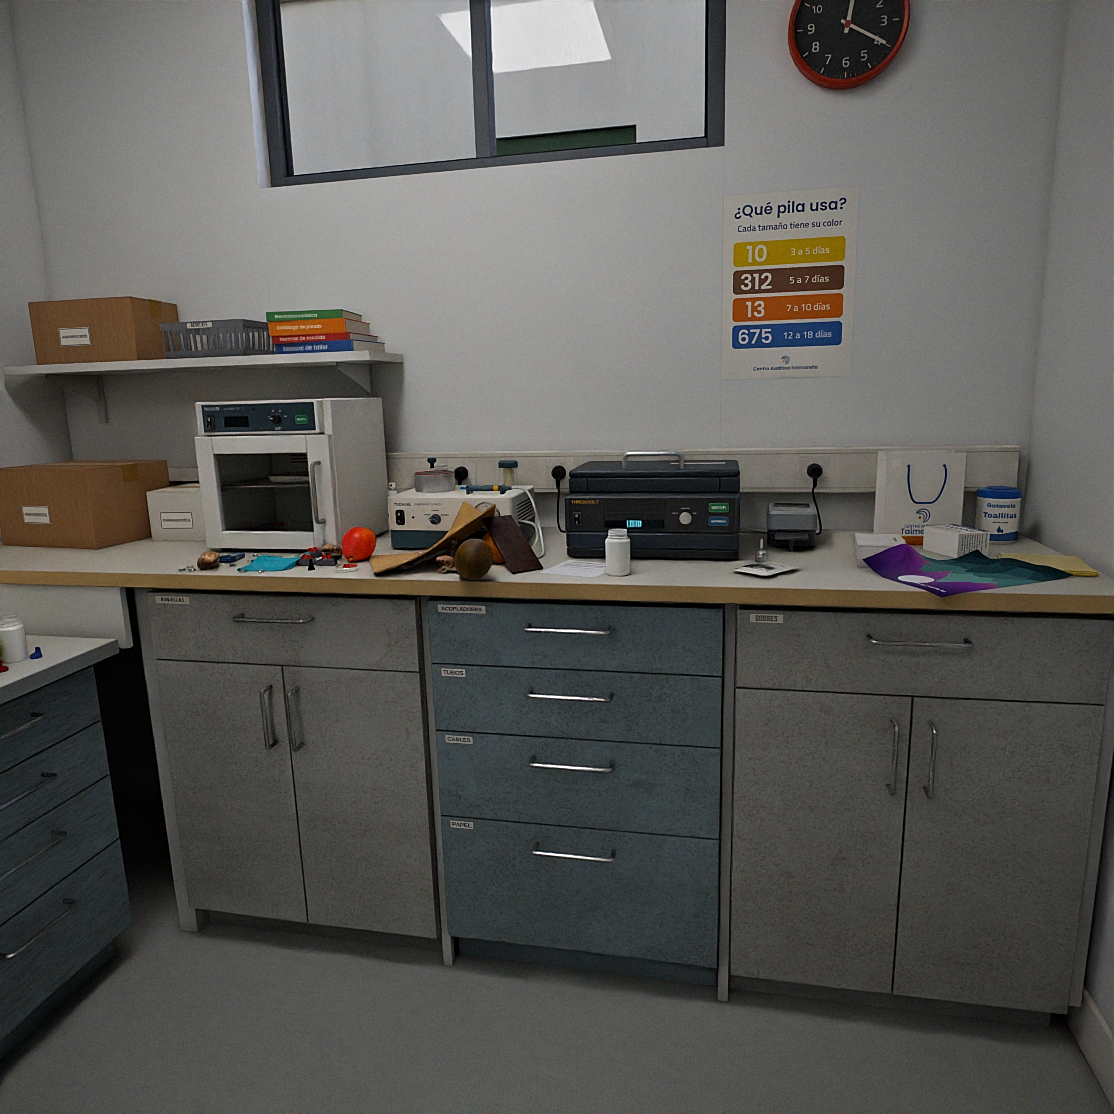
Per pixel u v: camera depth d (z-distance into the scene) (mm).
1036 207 1715
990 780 1400
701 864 1549
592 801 1571
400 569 1617
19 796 1442
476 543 1460
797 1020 1572
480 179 1947
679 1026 1566
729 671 1484
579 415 2013
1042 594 1294
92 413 2308
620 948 1625
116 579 1665
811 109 1767
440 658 1577
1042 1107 1364
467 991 1674
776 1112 1372
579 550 1663
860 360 1850
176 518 2018
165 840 2289
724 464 1723
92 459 2339
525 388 2028
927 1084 1417
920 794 1432
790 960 1551
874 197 1776
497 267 1981
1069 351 1606
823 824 1481
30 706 1506
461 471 2020
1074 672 1335
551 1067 1478
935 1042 1508
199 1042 1557
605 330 1957
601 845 1586
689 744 1505
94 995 1689
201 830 1789
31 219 2194
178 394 2237
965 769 1406
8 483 1988
